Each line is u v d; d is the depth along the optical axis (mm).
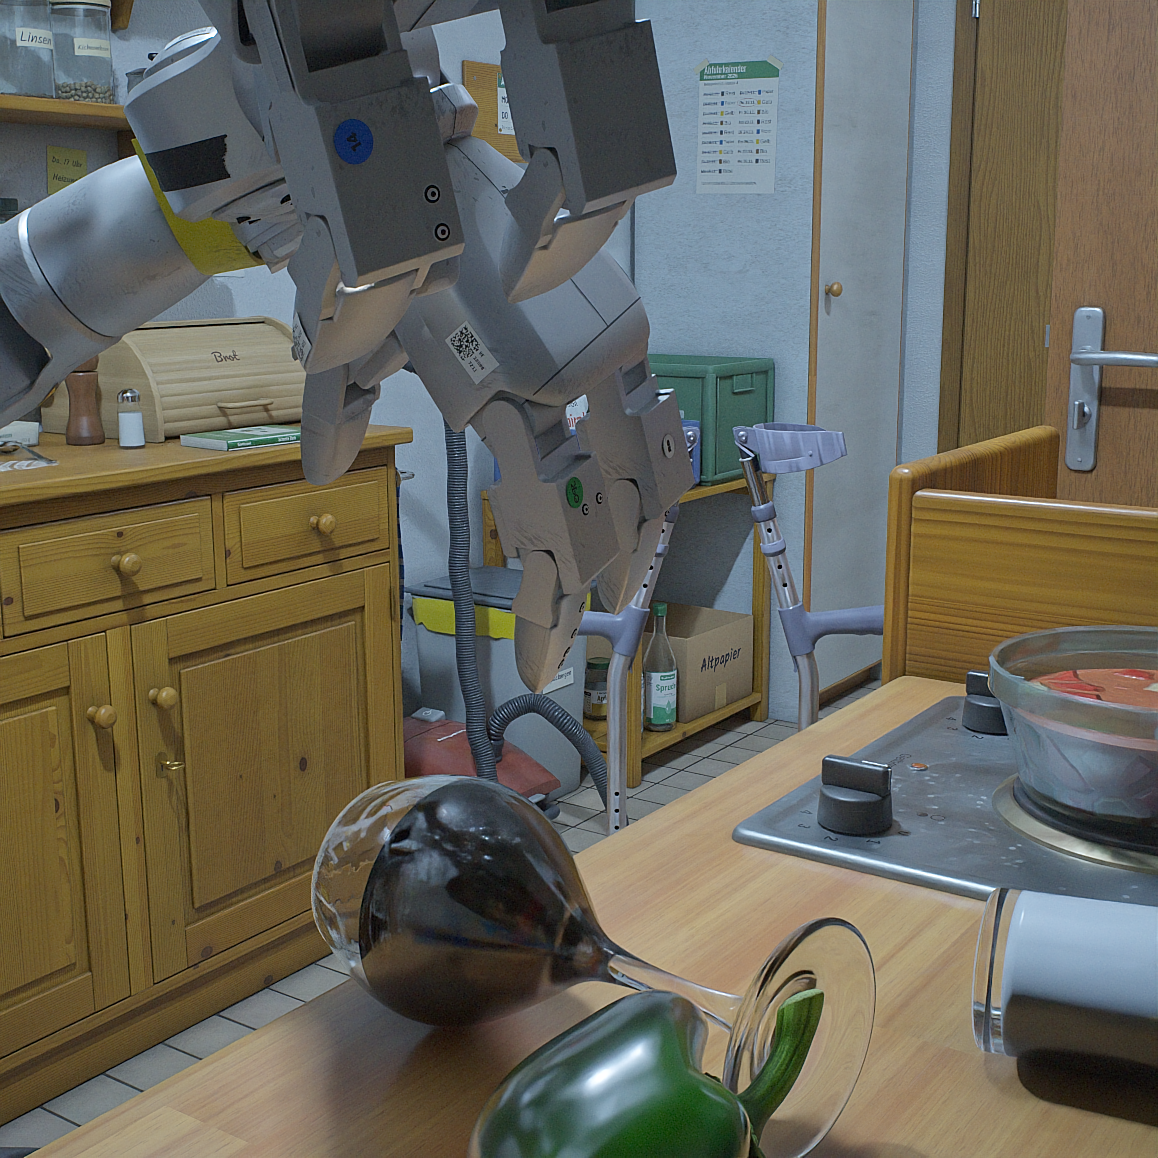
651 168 344
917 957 637
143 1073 2225
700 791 835
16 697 2020
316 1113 524
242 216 503
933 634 1055
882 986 612
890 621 1071
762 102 3616
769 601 3817
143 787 2212
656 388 519
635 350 490
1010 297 3911
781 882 713
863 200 3766
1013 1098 531
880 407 3986
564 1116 387
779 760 884
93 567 2091
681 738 3539
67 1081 2176
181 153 482
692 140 3737
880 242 3873
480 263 449
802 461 1635
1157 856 716
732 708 3725
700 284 3792
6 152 2428
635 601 1705
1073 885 699
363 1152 502
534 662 489
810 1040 434
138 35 2606
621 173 340
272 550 2360
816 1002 434
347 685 2543
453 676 3248
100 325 668
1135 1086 538
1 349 675
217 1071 552
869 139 3755
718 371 3480
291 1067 554
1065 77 2062
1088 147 2060
